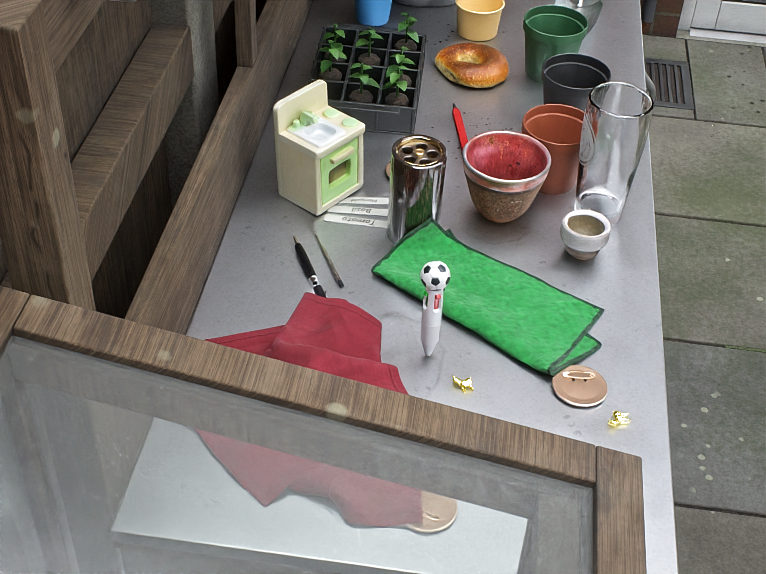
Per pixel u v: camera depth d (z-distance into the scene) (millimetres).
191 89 1389
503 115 1562
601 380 1188
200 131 1435
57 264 832
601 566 744
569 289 1300
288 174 1373
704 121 3154
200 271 1257
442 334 1236
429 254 1323
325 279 1295
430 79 1624
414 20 1593
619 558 752
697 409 2339
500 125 1544
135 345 785
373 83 1504
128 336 790
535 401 1168
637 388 1188
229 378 784
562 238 1320
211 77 1456
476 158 1377
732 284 2636
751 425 2312
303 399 786
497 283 1290
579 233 1348
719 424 2311
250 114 1420
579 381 1184
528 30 1580
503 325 1229
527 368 1203
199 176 1231
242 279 1289
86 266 882
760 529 2119
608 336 1244
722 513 2143
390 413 795
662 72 3340
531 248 1351
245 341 1213
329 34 1564
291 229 1360
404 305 1268
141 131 1194
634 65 1676
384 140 1506
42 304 792
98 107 1185
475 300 1265
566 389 1175
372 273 1306
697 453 2251
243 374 789
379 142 1502
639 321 1264
